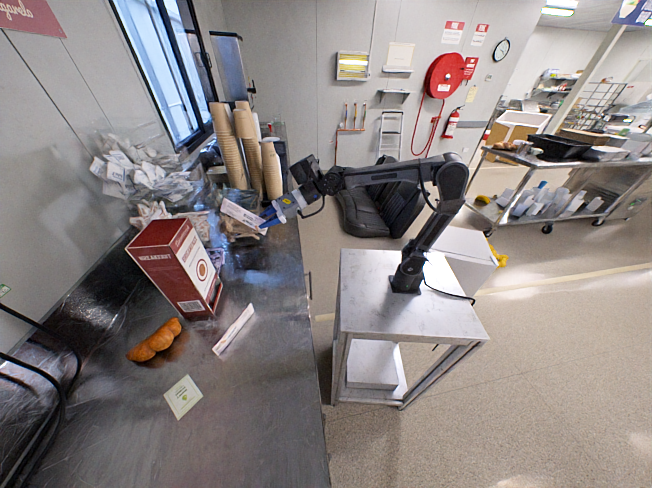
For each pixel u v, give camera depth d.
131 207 0.731
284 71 2.842
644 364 1.408
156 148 0.908
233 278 0.741
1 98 0.422
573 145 1.947
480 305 1.739
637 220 2.933
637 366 1.397
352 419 1.135
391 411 1.168
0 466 0.362
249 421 0.439
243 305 0.656
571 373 1.350
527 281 1.966
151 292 0.684
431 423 1.132
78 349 0.504
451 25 2.861
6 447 0.371
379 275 0.749
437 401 1.211
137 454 0.396
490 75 3.343
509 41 3.073
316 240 2.355
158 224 0.503
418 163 0.448
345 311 0.630
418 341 0.609
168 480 0.372
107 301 0.592
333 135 3.495
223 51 1.877
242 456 0.398
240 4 2.387
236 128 0.954
